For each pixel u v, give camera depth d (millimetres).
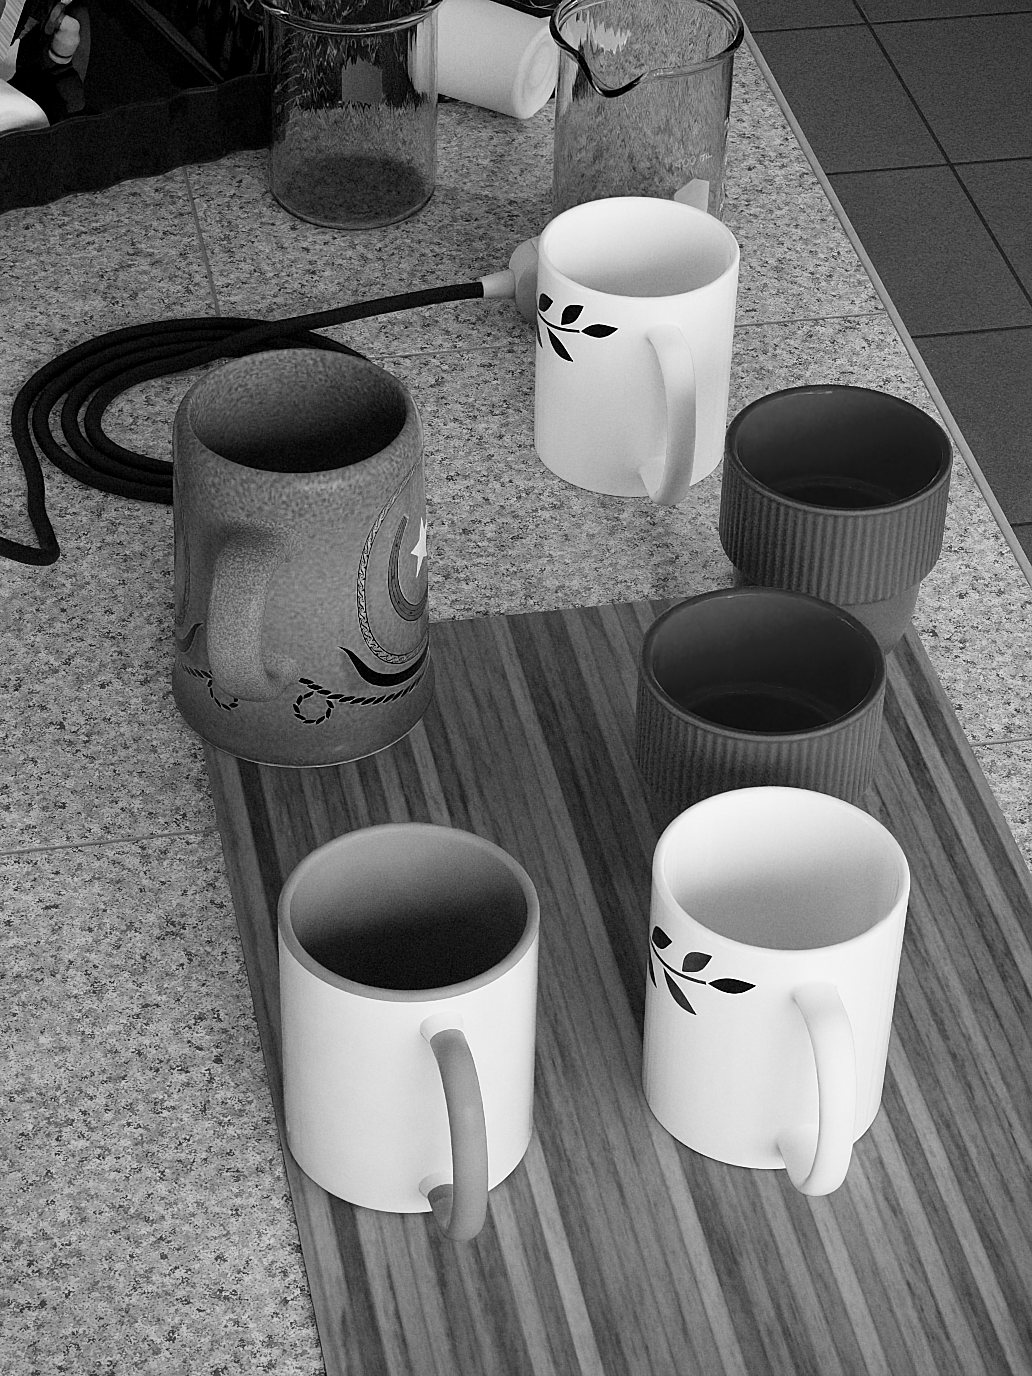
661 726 1152
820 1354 1053
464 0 1647
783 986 1060
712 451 1418
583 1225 1092
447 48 1636
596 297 1354
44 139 1544
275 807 1249
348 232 1571
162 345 1485
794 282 1546
